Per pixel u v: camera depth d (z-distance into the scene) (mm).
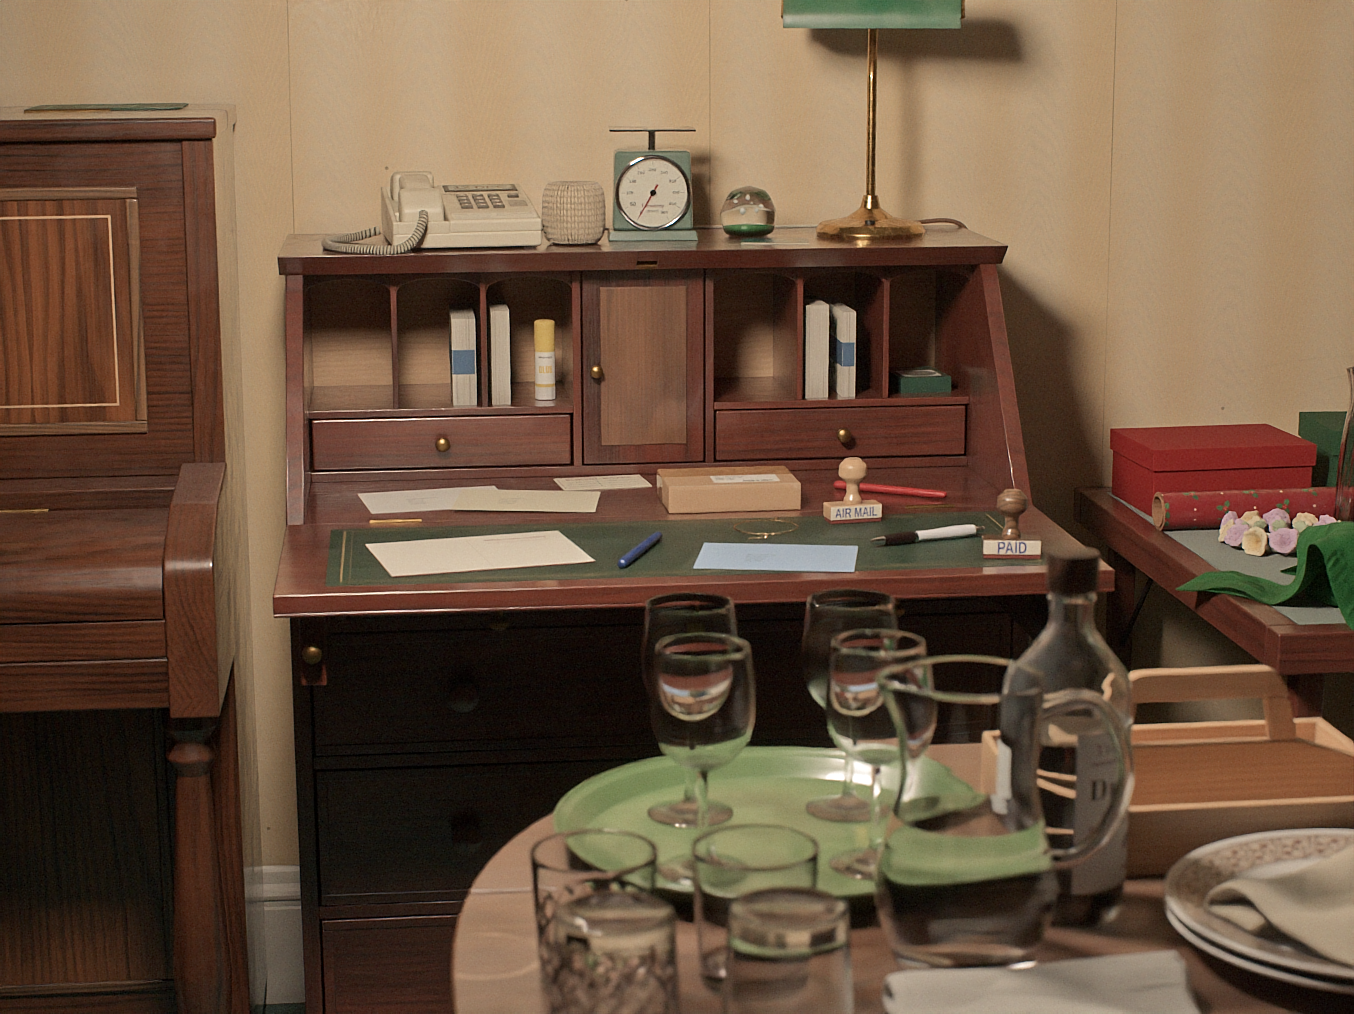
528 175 3058
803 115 3084
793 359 2942
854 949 1560
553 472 2904
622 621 2708
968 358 2945
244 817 2856
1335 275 3210
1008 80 3106
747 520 2657
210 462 2713
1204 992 1488
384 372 3052
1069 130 3128
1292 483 3017
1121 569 3143
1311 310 3216
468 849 2705
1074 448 3216
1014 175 3132
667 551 2510
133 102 2982
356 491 2820
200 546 2494
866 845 1741
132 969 2845
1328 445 3038
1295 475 3016
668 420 2906
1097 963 1474
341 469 2877
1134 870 1686
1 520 2590
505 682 2706
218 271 2677
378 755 2706
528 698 2713
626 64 3044
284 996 3217
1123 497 3094
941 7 2833
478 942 1572
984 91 3105
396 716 2700
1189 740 1781
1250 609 2543
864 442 2944
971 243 2869
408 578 2396
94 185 2641
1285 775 1785
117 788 2798
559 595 2363
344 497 2786
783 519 2662
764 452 2932
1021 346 3179
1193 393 3220
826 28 3065
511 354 3066
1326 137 3170
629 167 2892
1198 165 3158
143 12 2962
